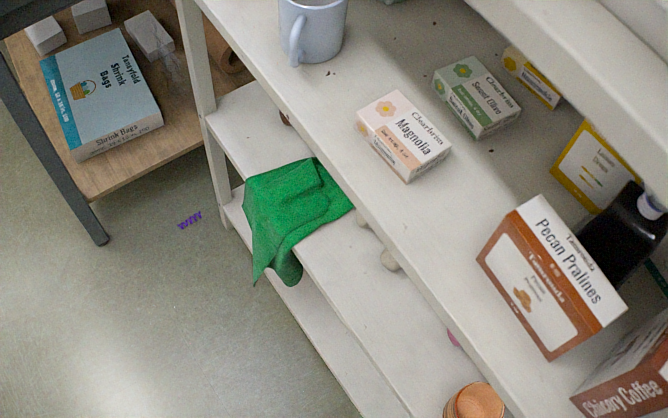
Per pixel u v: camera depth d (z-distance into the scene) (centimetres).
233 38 71.2
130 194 157.1
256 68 69.2
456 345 89.2
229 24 72.1
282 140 107.5
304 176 100.2
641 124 25.2
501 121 64.4
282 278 114.5
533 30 28.4
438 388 88.0
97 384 132.9
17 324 138.1
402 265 60.4
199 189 158.9
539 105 68.8
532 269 49.8
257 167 104.5
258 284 147.3
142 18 155.9
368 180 62.4
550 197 62.7
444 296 56.8
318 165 104.3
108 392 132.2
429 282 57.5
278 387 135.6
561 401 52.3
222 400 133.4
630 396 43.5
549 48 28.0
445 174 63.3
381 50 71.2
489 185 63.0
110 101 139.5
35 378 132.2
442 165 63.8
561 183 63.4
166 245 150.8
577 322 46.8
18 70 151.0
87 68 144.2
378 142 62.3
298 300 131.2
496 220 61.0
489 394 82.0
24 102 96.4
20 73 150.5
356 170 62.9
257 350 139.5
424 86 68.9
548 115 68.1
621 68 26.6
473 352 55.3
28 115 99.4
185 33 89.9
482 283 57.7
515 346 54.8
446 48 72.1
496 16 30.2
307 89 67.7
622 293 57.8
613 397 45.8
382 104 63.5
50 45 152.8
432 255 58.8
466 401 86.4
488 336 55.1
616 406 46.1
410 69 70.0
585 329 46.1
